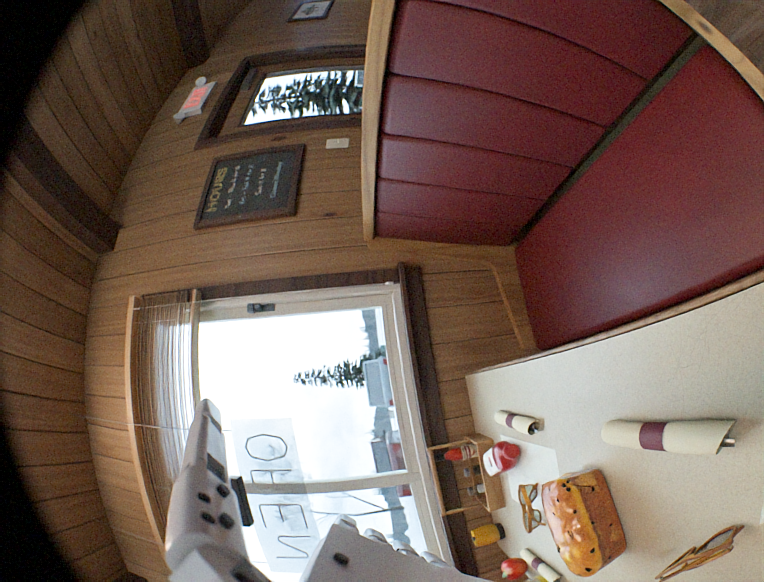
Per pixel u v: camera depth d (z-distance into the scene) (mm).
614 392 385
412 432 1035
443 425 1017
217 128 1121
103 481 384
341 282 1067
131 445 510
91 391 501
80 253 518
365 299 1127
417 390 999
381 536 134
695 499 231
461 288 1222
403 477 954
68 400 345
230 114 1205
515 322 1204
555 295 1017
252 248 1002
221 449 72
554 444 539
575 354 472
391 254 1178
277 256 1029
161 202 883
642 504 311
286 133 1205
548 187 895
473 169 792
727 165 388
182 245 888
